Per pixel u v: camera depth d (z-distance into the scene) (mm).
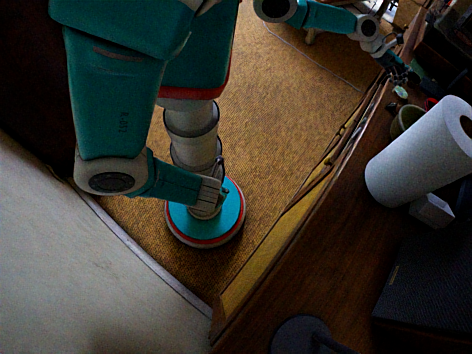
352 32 414
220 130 1431
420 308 270
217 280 1117
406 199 407
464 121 289
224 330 385
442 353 265
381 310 350
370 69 1789
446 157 281
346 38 1929
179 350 411
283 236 626
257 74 1631
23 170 565
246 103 1522
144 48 110
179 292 935
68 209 684
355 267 411
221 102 1511
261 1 361
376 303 376
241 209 1132
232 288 796
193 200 378
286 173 1357
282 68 1677
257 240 1205
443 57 607
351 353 231
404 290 329
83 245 533
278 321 369
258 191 1305
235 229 1128
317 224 438
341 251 421
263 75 1632
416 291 301
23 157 663
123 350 274
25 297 203
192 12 98
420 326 249
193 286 1097
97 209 1067
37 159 838
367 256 420
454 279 242
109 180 228
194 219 1072
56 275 306
